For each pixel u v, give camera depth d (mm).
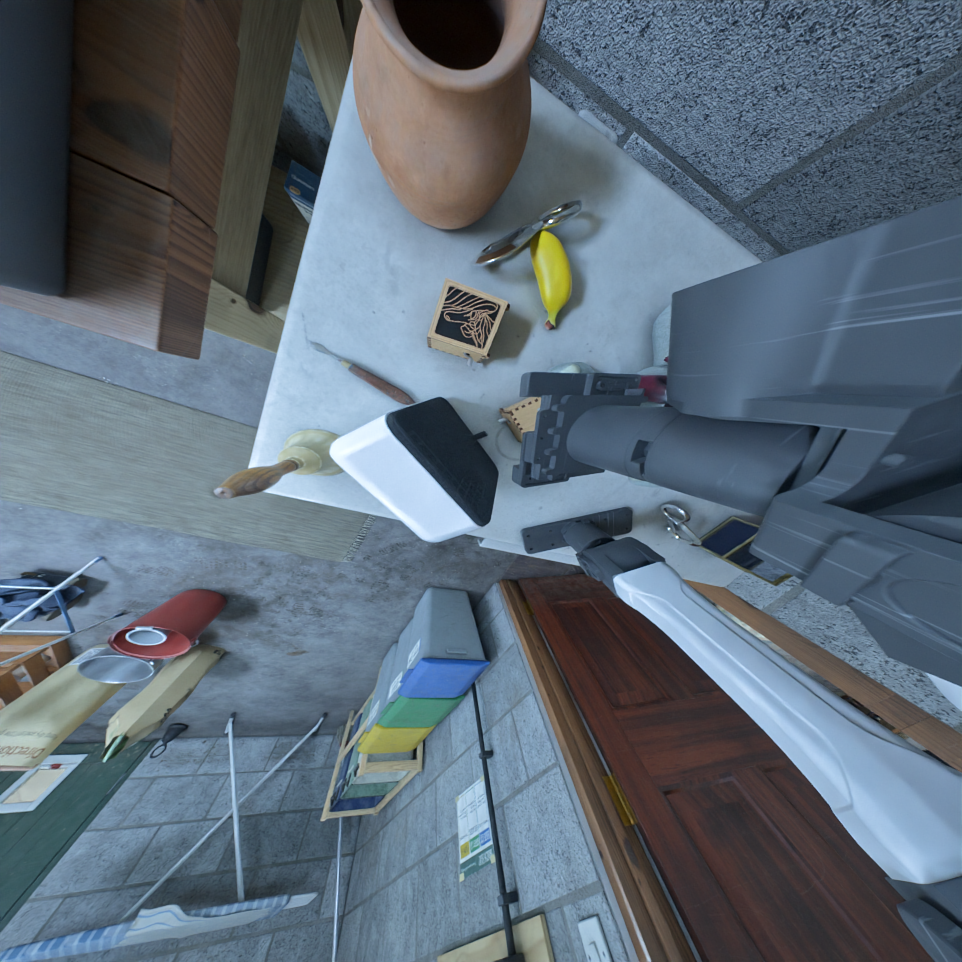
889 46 234
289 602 1484
